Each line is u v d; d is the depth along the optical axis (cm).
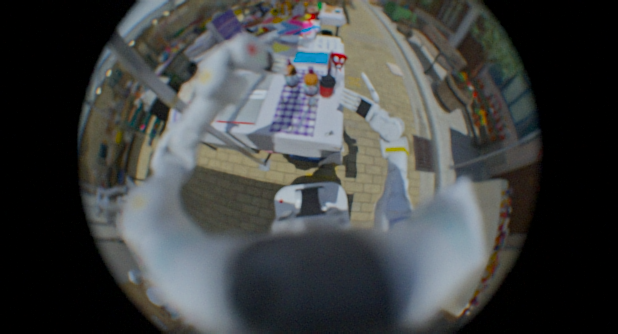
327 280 5.0
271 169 135.3
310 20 101.3
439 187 116.8
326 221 24.4
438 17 130.7
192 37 130.8
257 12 129.0
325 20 116.5
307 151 81.1
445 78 111.9
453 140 130.8
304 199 72.8
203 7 198.4
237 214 122.4
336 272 5.5
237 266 5.7
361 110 50.0
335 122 65.4
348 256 6.5
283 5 98.7
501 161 67.7
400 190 37.1
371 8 306.2
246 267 5.8
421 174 131.0
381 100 158.2
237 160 138.0
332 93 65.6
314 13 102.4
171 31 150.0
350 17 254.2
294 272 5.7
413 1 184.4
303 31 92.5
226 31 62.0
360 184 130.3
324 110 67.3
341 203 90.2
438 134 132.8
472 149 126.6
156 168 20.3
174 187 19.0
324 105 68.1
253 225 119.7
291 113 66.9
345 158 137.6
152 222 6.4
